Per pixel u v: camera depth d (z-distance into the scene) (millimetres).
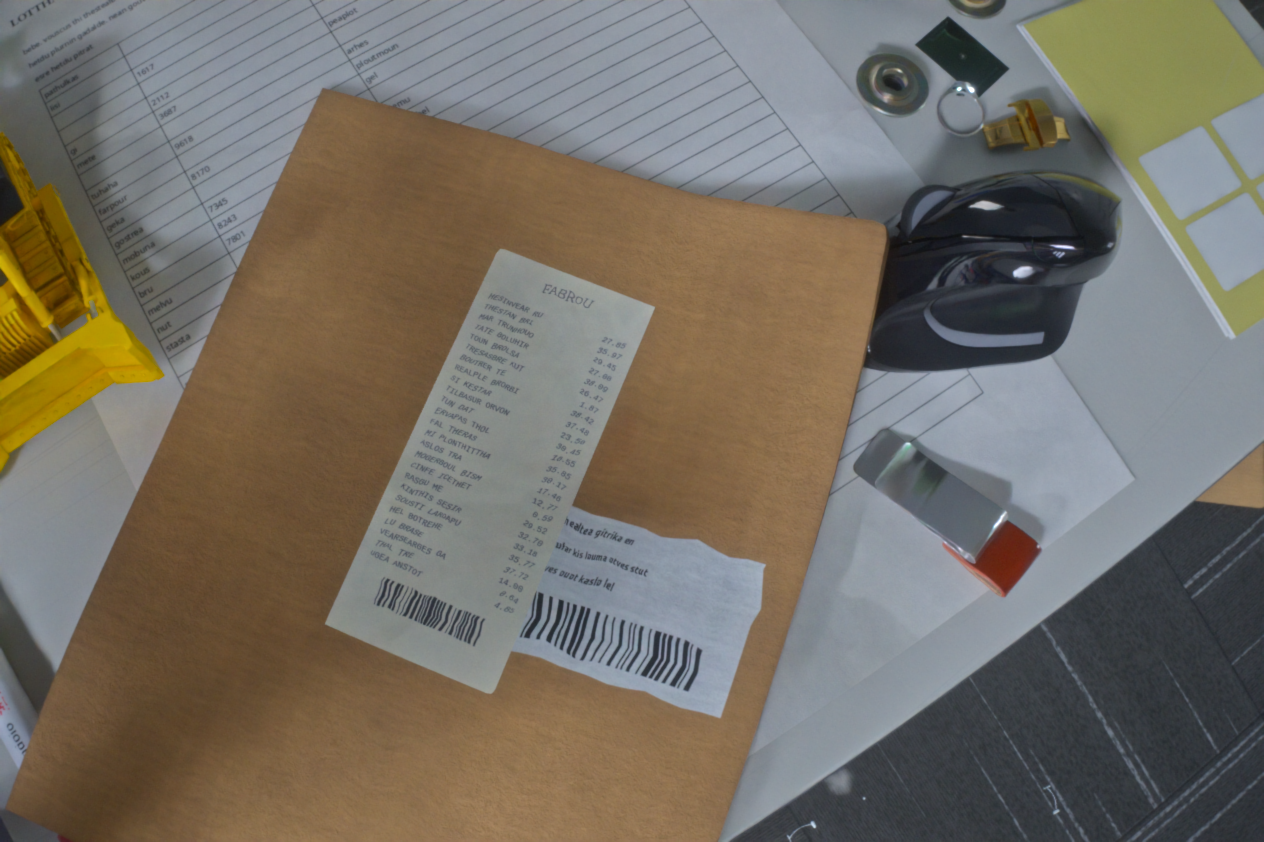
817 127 436
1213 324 421
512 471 393
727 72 441
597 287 412
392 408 398
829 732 379
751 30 447
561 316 409
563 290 411
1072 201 358
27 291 363
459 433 396
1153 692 1192
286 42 441
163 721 356
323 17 445
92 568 387
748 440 391
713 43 445
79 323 409
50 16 445
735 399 395
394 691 370
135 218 420
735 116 436
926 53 447
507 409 399
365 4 447
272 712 362
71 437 399
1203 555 1233
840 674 383
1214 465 406
